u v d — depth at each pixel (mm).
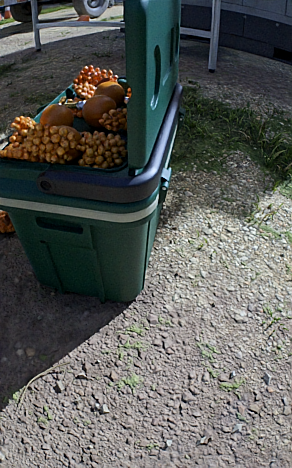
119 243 398
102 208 344
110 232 385
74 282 496
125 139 361
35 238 432
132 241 400
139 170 343
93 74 536
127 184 317
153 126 326
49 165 348
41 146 330
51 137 329
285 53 1967
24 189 358
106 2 3125
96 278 462
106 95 462
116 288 479
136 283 480
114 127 417
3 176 365
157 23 254
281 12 1492
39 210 369
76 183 325
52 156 337
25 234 431
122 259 423
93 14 3070
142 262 456
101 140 358
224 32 1828
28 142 330
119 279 459
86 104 422
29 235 430
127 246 404
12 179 364
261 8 1550
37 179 333
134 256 425
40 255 462
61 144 332
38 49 1861
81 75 528
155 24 246
